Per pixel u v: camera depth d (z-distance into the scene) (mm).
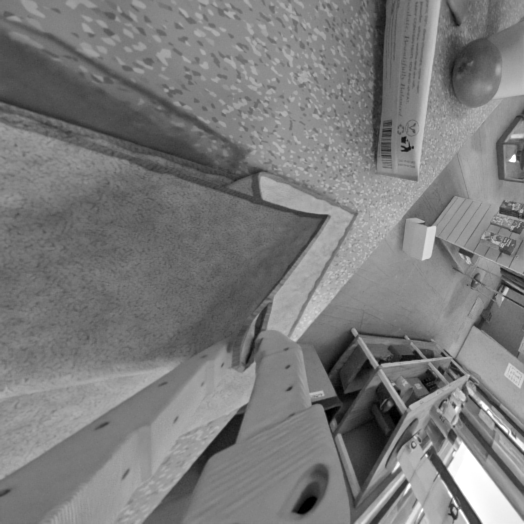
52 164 68
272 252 94
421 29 116
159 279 79
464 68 182
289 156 124
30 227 67
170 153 89
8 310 60
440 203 1752
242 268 90
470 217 1592
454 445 1190
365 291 1368
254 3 93
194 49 85
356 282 1272
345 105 140
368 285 1372
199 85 89
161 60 80
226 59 92
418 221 1427
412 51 122
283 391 51
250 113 104
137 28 74
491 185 2598
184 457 135
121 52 73
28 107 64
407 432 985
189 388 51
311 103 124
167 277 80
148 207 82
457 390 1822
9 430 75
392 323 1798
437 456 1473
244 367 68
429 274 2052
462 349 4563
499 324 5238
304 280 158
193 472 592
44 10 62
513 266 1180
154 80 80
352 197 169
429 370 1832
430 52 120
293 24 106
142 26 75
